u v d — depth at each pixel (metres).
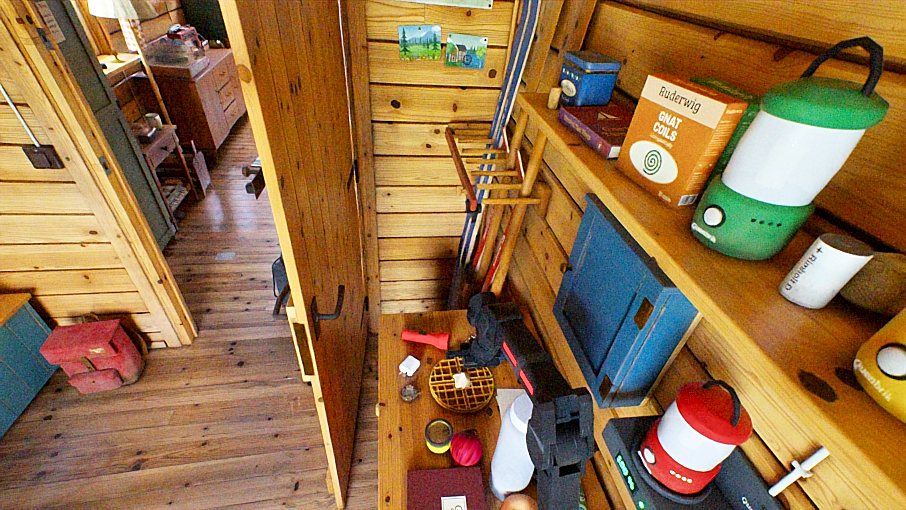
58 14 1.995
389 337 1.221
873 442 0.278
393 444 0.967
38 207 1.652
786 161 0.373
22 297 1.790
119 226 1.734
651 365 0.703
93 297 1.943
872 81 0.340
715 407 0.524
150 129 2.758
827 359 0.332
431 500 0.855
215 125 3.713
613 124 0.682
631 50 0.801
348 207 1.571
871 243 0.442
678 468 0.565
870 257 0.344
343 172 1.449
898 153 0.410
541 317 1.290
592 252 0.790
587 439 0.611
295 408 1.956
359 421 1.924
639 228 0.475
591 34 0.948
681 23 0.680
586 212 0.792
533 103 0.822
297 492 1.675
